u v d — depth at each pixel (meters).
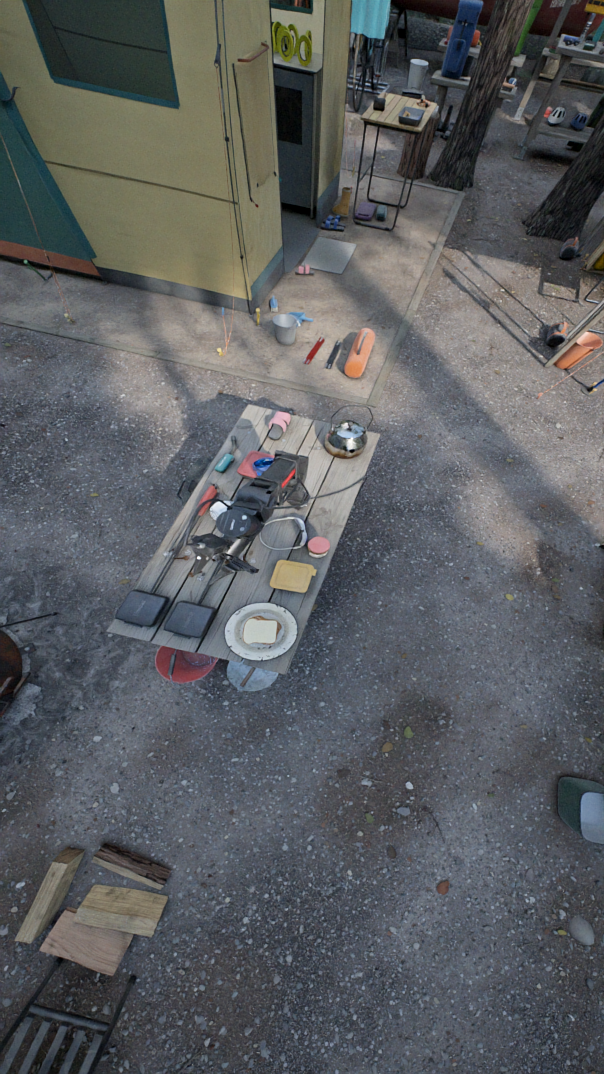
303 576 0.967
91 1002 1.139
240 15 1.374
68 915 1.199
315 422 1.249
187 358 2.274
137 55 1.431
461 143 3.125
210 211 1.896
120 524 1.796
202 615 0.913
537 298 2.840
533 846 1.393
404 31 4.590
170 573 0.993
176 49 1.392
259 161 1.833
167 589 0.975
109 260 2.335
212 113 1.528
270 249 2.361
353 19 2.663
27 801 1.328
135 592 0.922
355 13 2.634
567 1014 1.214
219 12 1.285
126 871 1.227
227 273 2.231
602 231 3.344
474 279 2.879
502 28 2.501
